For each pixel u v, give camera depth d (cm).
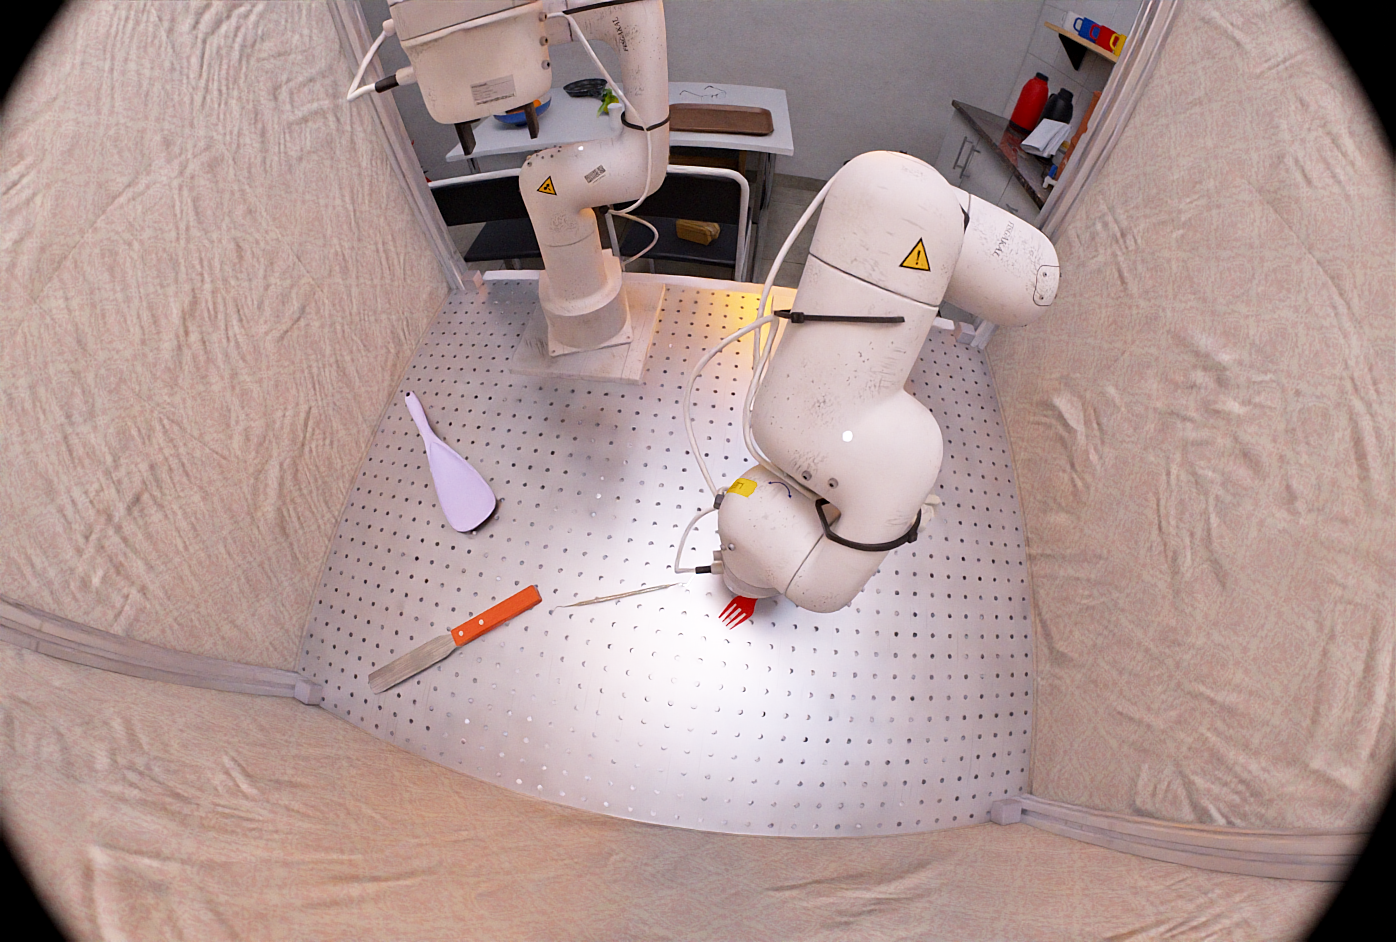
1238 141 11.4
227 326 29.6
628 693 44.0
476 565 50.2
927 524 52.1
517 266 185.2
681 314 67.7
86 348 13.4
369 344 54.1
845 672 44.6
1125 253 30.9
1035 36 106.9
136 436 20.3
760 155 177.5
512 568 50.1
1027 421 52.5
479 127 138.4
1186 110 15.9
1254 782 9.0
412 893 14.9
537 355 62.5
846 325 20.2
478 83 15.5
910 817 36.4
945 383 62.1
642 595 48.8
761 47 159.0
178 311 22.9
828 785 39.0
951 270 18.4
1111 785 24.0
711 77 178.1
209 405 29.1
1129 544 31.2
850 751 40.6
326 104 31.8
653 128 36.6
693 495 54.2
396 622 46.6
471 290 72.2
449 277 69.3
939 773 38.5
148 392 21.2
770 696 43.7
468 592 48.7
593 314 56.7
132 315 17.7
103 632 15.1
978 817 35.3
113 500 17.9
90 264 11.7
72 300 10.9
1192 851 10.8
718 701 43.6
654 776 40.0
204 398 28.3
